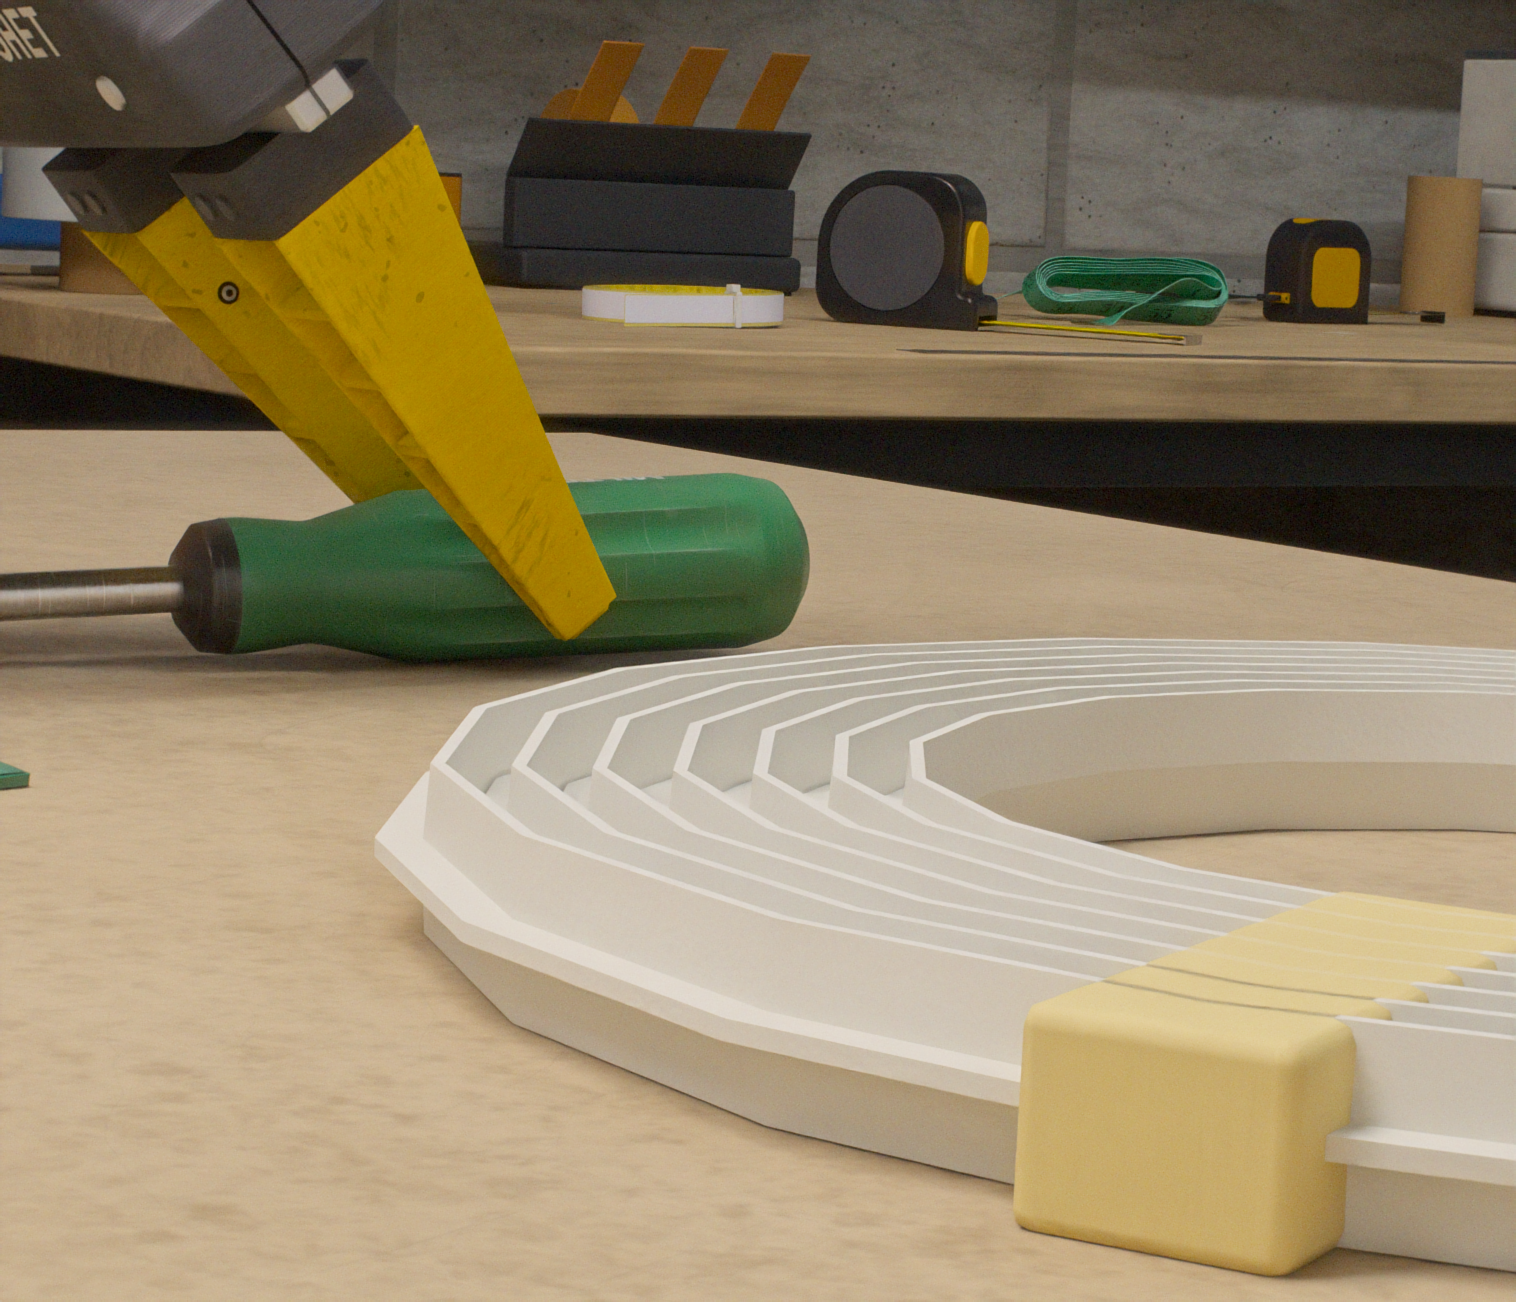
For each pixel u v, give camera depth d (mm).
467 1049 365
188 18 548
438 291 591
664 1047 353
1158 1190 305
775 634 654
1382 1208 309
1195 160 2395
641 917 356
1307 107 2439
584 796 448
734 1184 321
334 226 575
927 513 961
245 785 507
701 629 645
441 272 590
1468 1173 301
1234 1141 301
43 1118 331
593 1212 311
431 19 2096
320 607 618
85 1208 304
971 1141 327
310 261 575
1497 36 2519
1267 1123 300
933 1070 322
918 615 739
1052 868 374
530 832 375
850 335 1633
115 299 1620
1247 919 349
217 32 549
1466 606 806
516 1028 374
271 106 554
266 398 648
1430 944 342
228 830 473
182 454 1024
